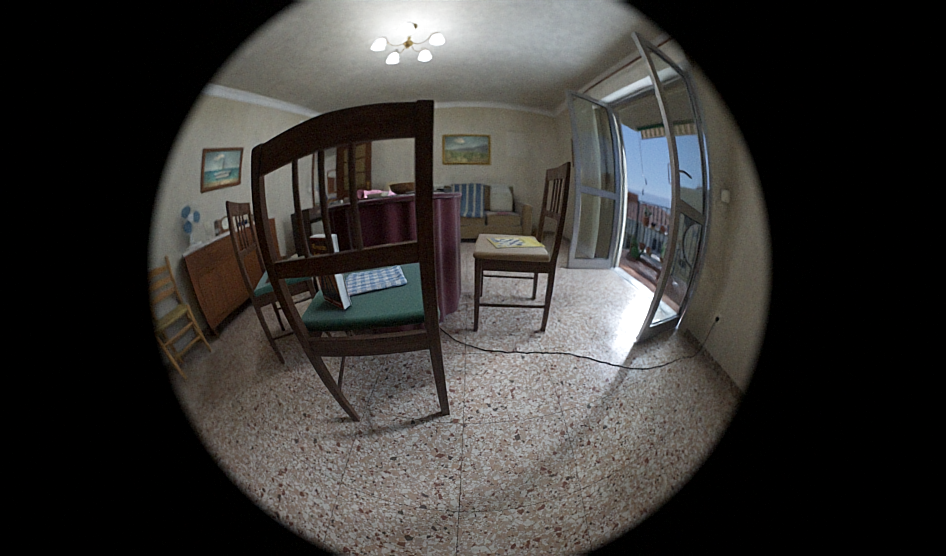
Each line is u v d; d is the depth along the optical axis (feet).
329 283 1.509
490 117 9.160
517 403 2.089
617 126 4.216
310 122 0.605
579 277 5.680
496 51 3.461
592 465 0.842
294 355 2.468
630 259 7.375
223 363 1.182
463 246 9.026
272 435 0.781
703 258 1.561
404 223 2.866
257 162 0.555
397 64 4.051
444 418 1.929
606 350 2.662
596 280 5.407
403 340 1.495
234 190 2.652
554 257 2.925
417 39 2.637
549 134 9.264
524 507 0.600
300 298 4.461
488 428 1.766
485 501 0.766
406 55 3.533
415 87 6.403
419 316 1.576
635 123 5.155
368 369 2.613
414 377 2.573
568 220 9.780
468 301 4.643
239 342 2.020
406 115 0.816
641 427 0.948
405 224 2.871
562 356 2.791
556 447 1.306
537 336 3.361
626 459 0.644
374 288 1.882
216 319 1.668
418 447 1.487
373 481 0.885
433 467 1.232
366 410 1.887
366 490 0.728
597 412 1.585
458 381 2.529
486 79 5.826
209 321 1.359
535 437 1.531
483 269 3.201
